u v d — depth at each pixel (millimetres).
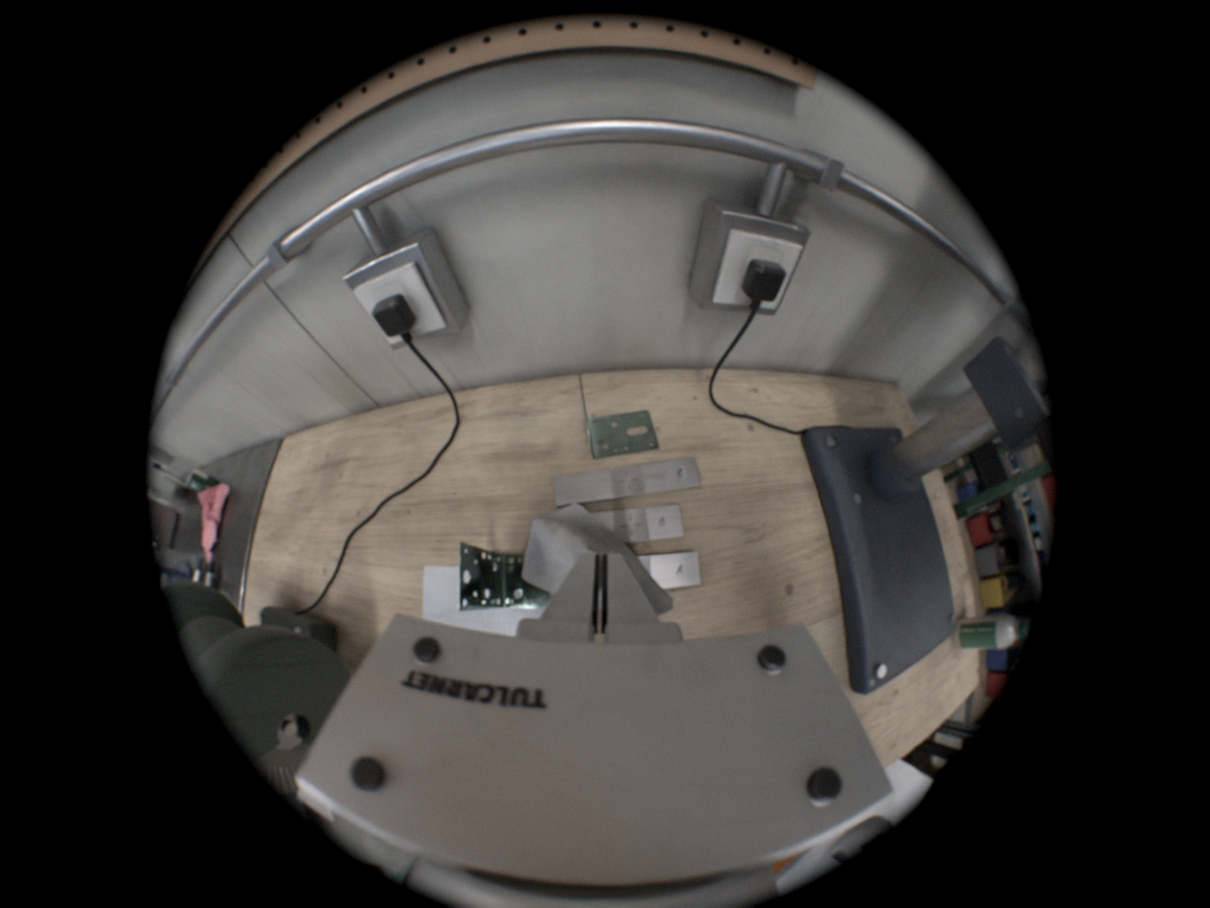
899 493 248
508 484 346
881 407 385
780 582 281
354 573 296
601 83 86
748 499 326
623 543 304
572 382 410
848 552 258
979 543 504
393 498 343
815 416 375
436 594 289
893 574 234
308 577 289
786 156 107
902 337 295
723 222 173
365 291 182
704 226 202
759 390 397
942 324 238
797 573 283
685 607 279
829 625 250
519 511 331
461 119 96
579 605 81
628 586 91
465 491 344
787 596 273
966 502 284
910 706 171
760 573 288
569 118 113
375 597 284
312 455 388
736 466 345
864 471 296
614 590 89
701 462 349
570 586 90
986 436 120
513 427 381
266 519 332
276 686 95
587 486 334
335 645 250
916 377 382
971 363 115
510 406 397
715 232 186
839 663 227
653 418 378
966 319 204
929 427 192
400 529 324
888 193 101
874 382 412
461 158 113
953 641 192
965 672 157
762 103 83
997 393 92
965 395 137
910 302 229
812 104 67
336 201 104
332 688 154
